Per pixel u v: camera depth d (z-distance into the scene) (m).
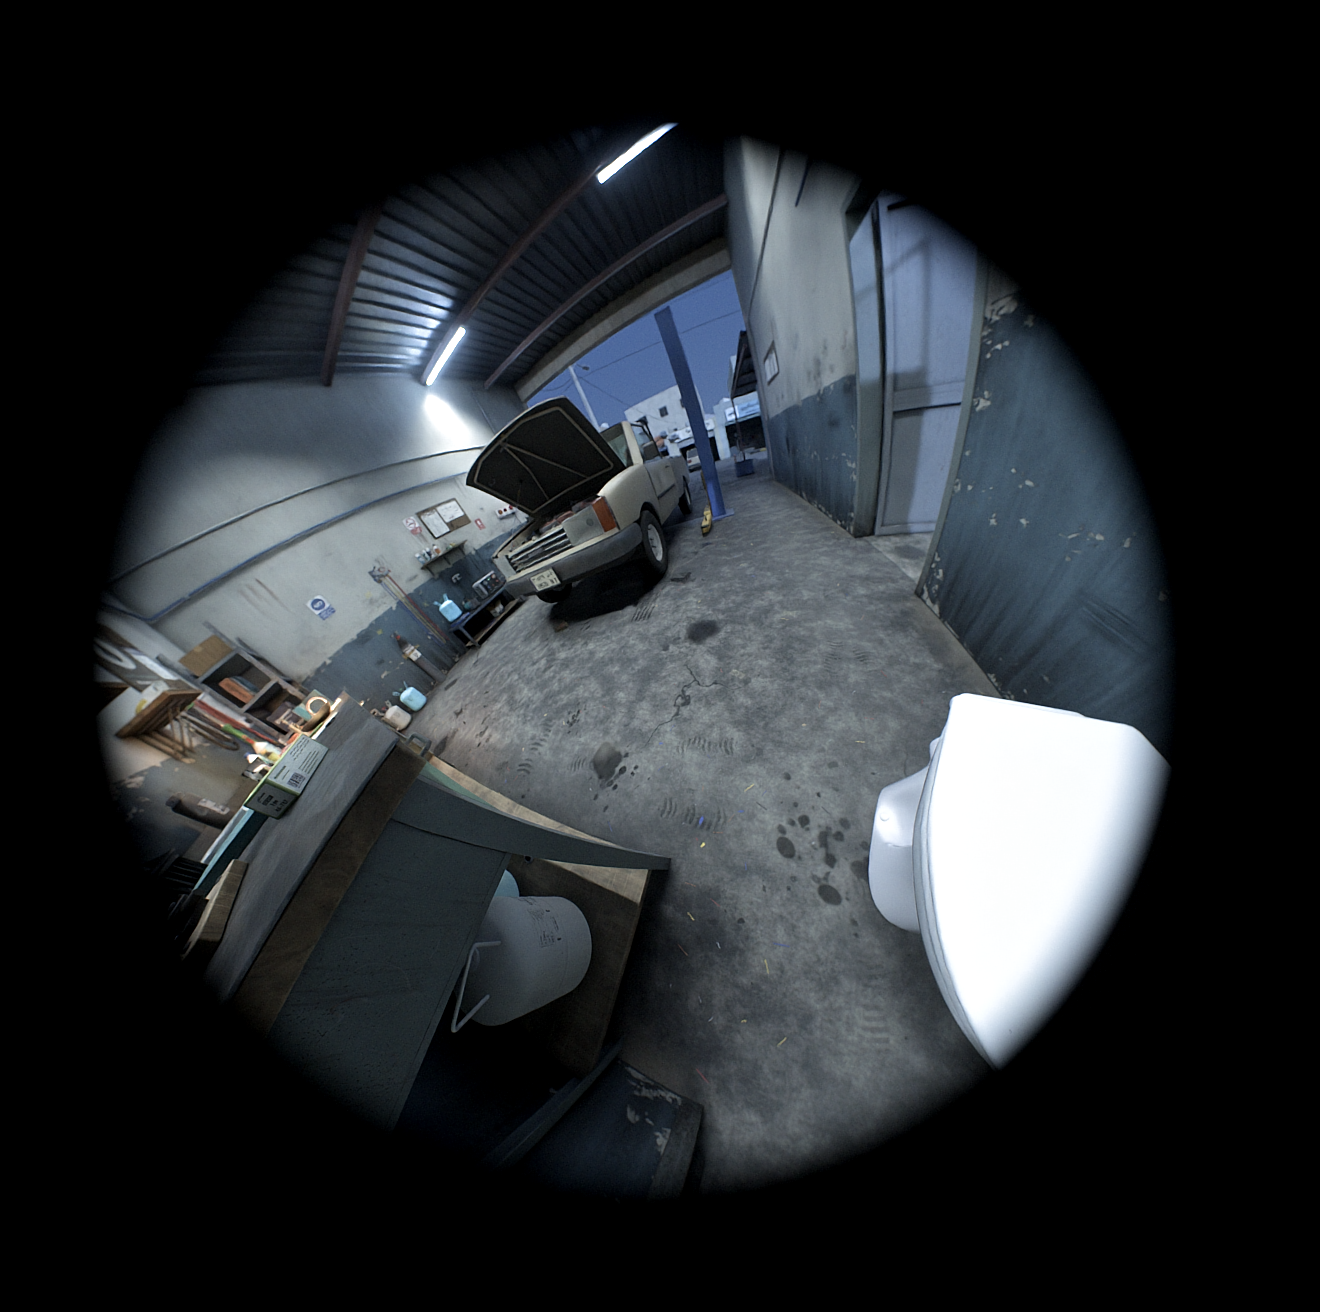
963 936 0.112
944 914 0.136
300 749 0.195
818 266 0.628
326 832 0.092
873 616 1.026
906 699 0.702
